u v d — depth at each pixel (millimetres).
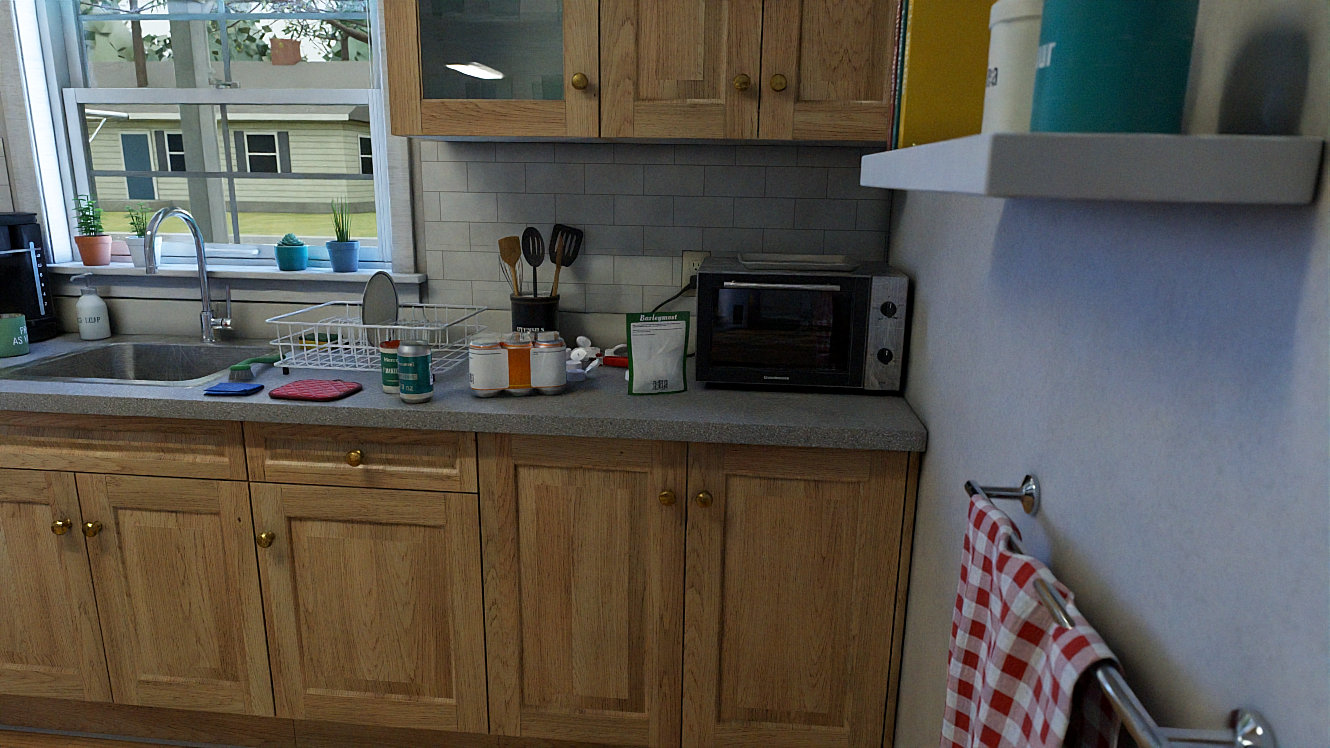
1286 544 523
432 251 2180
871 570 1659
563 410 1639
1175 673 649
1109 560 774
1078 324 868
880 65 1672
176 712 1985
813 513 1643
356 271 2217
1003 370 1114
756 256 1957
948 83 938
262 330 2265
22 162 2218
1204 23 642
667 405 1686
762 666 1734
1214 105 625
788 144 1954
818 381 1774
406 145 2108
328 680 1849
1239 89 593
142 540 1805
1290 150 501
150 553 1811
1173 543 661
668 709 1779
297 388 1725
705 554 1684
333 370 1934
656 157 2068
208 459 1745
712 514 1662
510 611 1758
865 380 1766
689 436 1586
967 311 1307
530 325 2030
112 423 1743
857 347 1748
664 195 2089
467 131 1775
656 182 2083
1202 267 634
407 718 1848
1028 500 969
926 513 1537
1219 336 607
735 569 1691
